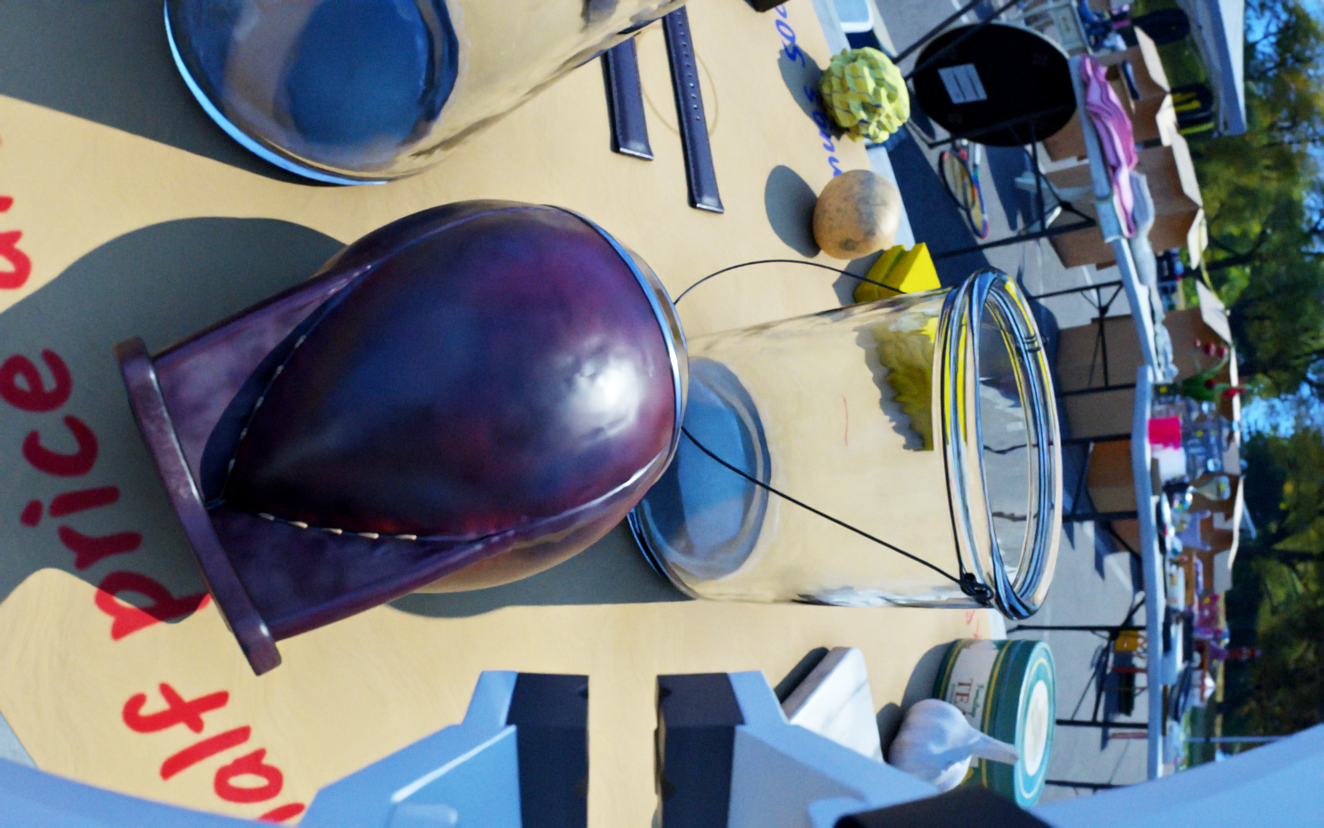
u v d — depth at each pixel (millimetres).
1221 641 27338
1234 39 6269
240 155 159
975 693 420
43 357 121
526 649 211
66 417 125
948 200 2963
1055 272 4832
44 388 121
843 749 72
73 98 126
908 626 417
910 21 3023
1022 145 2605
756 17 364
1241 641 45916
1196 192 4131
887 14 2778
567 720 79
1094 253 4966
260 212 163
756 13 364
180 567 141
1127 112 4845
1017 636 3125
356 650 171
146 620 133
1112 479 4693
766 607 306
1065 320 4892
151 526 137
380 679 174
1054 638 3752
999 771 392
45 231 122
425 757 67
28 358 119
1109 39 4317
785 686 311
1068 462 4390
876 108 384
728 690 87
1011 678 413
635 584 249
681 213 291
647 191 277
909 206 2563
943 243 2814
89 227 130
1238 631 44760
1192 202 4176
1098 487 4739
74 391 126
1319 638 22121
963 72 2611
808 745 73
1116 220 2069
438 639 189
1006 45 2397
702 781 79
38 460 119
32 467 118
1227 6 5945
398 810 57
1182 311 4046
